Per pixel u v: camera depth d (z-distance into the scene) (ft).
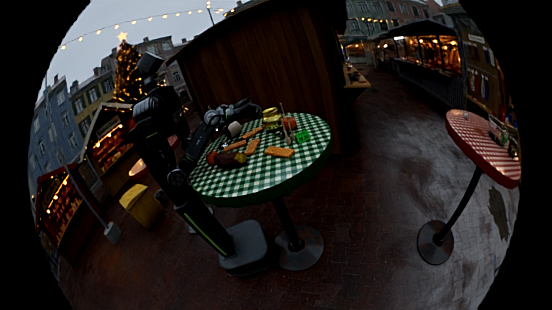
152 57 1.560
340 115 6.175
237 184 1.832
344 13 7.700
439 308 1.055
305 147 2.040
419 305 1.599
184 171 2.082
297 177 1.699
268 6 4.086
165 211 7.737
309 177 1.784
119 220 8.427
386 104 10.694
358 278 3.120
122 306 2.653
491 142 0.664
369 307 2.342
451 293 1.100
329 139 2.033
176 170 1.973
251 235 4.338
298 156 1.927
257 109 2.139
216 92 7.445
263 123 2.641
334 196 5.618
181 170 2.022
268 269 4.133
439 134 5.918
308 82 5.833
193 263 4.753
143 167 3.864
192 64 6.703
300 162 1.822
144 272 4.486
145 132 1.554
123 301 2.920
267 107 7.152
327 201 5.552
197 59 6.451
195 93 7.860
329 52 4.731
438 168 4.484
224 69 6.509
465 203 1.591
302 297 3.197
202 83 7.318
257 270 3.915
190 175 2.371
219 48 5.843
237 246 4.136
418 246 2.895
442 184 3.883
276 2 3.897
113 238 6.147
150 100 1.472
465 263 1.375
